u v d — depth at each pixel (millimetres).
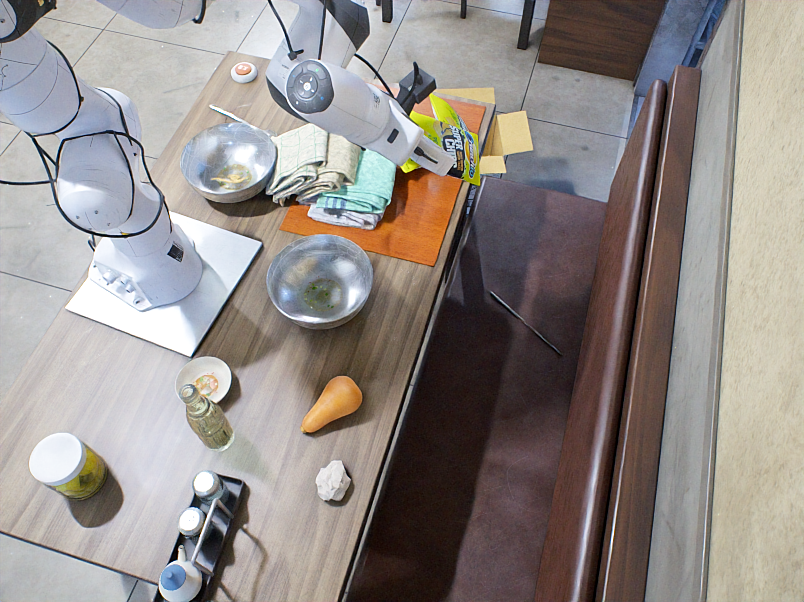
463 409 1489
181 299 1311
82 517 1106
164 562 1069
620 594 877
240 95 1617
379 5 2933
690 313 1010
